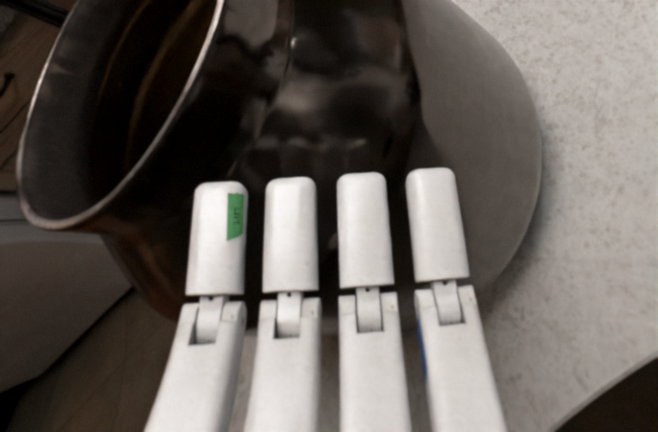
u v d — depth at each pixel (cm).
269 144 18.1
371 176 13.3
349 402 9.8
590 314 29.3
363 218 12.6
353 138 18.7
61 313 154.5
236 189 13.0
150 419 9.9
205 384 10.1
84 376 163.9
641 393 82.3
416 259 12.3
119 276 156.3
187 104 16.1
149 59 33.6
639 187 30.8
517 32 41.1
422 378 33.3
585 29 37.8
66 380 168.2
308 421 9.6
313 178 18.2
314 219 12.8
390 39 20.5
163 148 16.0
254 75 18.1
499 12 43.0
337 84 19.1
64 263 139.8
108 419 149.5
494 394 9.9
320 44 19.6
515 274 32.9
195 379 10.2
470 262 25.1
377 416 9.6
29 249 129.6
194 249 12.1
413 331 35.1
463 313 11.3
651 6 35.5
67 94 26.0
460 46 24.8
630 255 29.4
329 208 18.2
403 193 19.6
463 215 23.1
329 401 36.4
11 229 126.3
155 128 34.1
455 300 11.7
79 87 26.7
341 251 12.3
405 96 19.8
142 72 33.2
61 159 23.6
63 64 26.3
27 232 128.2
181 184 17.2
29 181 21.2
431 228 12.5
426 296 11.8
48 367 176.8
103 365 160.9
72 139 24.9
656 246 28.8
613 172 32.2
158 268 19.4
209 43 16.7
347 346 10.7
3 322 143.8
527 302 31.6
